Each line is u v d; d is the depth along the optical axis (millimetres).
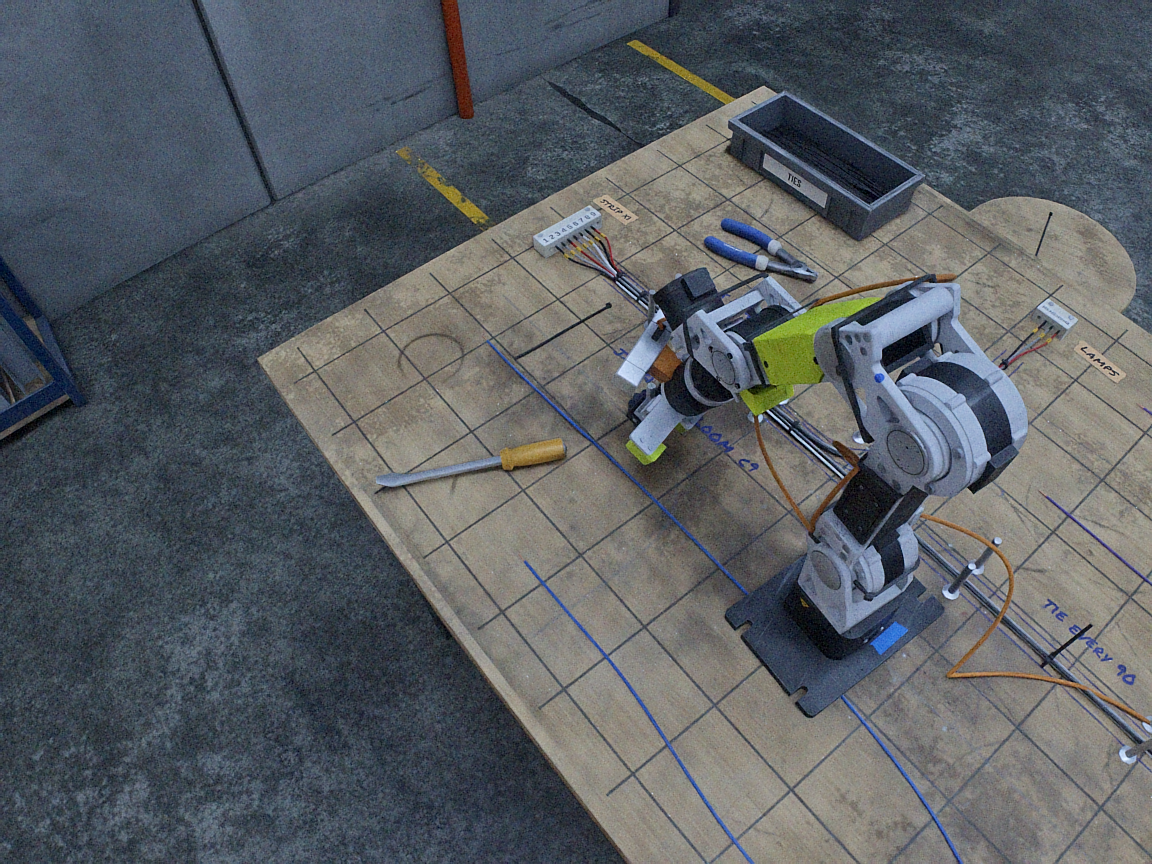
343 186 2574
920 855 664
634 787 710
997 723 723
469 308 1041
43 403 2028
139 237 2325
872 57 2886
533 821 1503
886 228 1096
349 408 959
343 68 2393
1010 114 2674
